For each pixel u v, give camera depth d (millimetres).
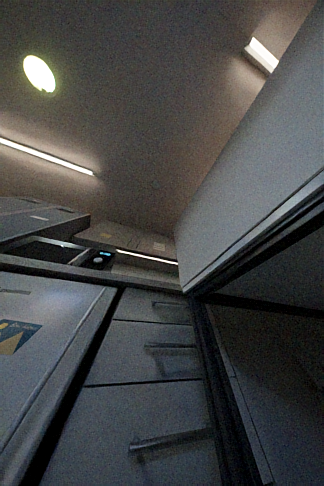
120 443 193
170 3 663
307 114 249
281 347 466
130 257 1161
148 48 754
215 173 654
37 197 1367
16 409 181
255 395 307
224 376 211
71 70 801
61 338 266
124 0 655
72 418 197
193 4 667
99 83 840
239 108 939
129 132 1017
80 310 328
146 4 664
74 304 336
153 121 976
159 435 211
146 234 1524
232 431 160
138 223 1644
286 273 340
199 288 361
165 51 763
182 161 1168
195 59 786
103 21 692
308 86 283
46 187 1297
